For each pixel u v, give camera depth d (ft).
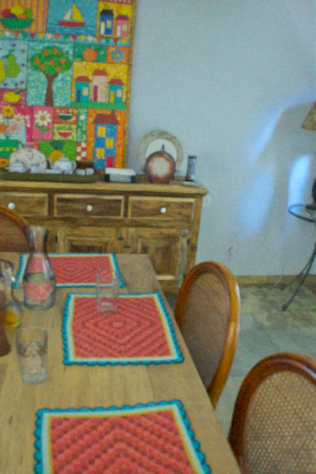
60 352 3.227
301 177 10.414
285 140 9.996
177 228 8.751
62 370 3.008
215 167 9.897
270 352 7.939
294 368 2.532
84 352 3.256
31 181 7.833
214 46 8.930
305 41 9.244
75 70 8.353
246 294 10.455
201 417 2.649
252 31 8.958
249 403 2.982
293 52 9.287
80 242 8.451
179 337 3.607
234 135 9.716
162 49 8.755
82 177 7.951
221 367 3.232
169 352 3.345
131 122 9.174
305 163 10.304
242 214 10.447
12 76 8.133
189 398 2.830
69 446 2.290
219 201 10.210
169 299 9.848
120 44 8.380
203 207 10.184
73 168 8.402
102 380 2.945
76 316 3.796
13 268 4.563
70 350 3.249
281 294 10.605
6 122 8.361
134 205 8.309
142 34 8.569
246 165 10.026
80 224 8.303
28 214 7.961
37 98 8.357
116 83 8.588
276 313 9.560
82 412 2.595
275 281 11.276
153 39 8.647
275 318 9.317
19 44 7.984
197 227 8.802
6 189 7.745
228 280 3.536
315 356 7.875
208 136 9.609
